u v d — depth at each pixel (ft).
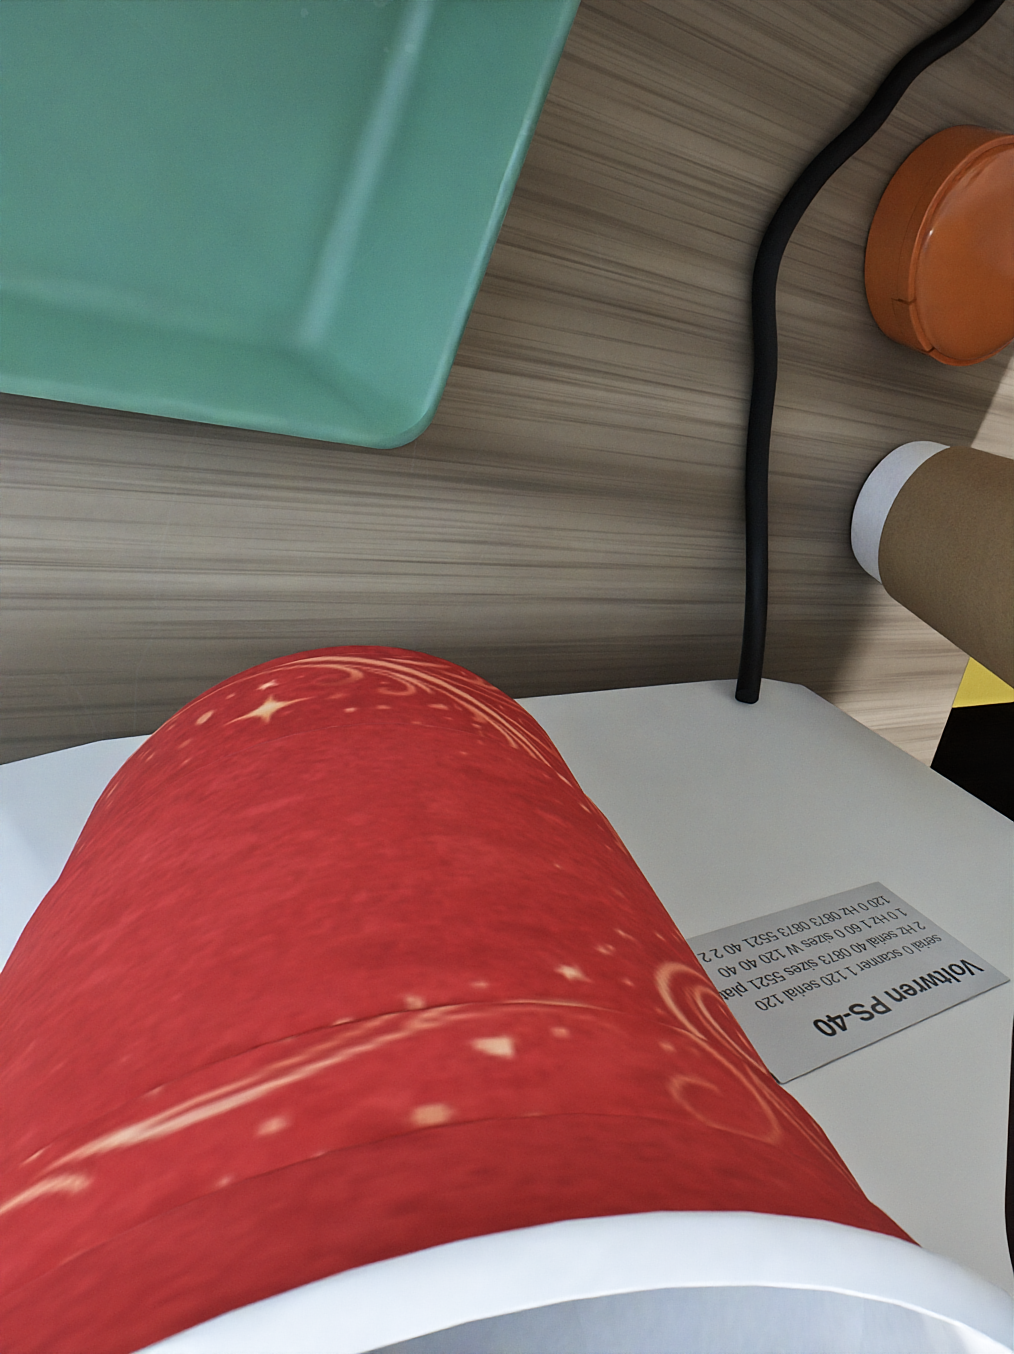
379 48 0.761
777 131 1.026
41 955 0.317
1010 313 1.211
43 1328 0.178
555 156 0.886
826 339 1.146
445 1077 0.232
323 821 0.334
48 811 0.666
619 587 1.058
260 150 0.730
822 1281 0.193
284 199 0.748
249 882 0.306
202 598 0.802
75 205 0.671
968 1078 0.680
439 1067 0.234
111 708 0.782
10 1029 0.288
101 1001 0.275
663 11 0.912
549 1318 0.399
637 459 1.028
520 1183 0.199
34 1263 0.200
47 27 0.638
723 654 1.180
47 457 0.711
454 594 0.940
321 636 0.871
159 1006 0.264
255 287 0.752
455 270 0.734
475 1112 0.224
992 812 1.044
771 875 0.816
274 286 0.760
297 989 0.262
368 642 0.900
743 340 1.072
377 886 0.302
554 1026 0.255
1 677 0.730
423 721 0.417
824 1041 0.669
